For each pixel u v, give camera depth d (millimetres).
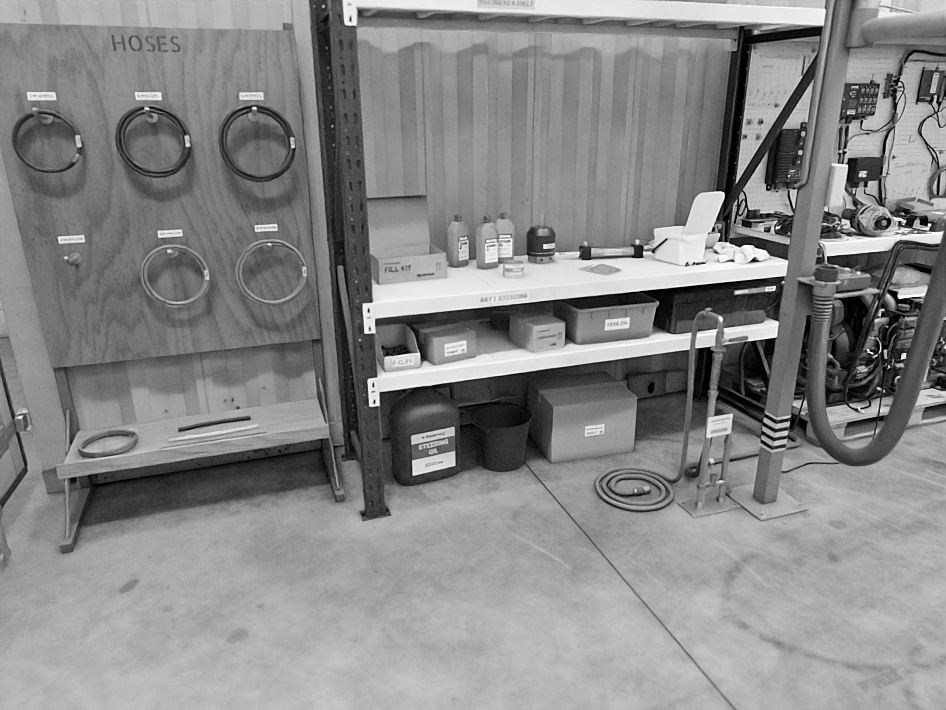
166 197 2745
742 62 3426
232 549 2657
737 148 3532
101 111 2579
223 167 2780
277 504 2958
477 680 2041
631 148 3476
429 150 3138
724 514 2864
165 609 2340
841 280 2558
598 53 3280
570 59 3247
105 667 2098
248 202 2854
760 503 2927
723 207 3595
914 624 2250
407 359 2721
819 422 2600
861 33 2269
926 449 3394
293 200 2911
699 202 2975
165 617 2303
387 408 3481
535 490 3053
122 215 2713
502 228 3131
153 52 2574
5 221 2670
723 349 2652
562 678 2046
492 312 3254
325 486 3096
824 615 2292
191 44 2607
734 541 2686
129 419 3088
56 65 2487
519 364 2854
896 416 2310
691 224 3035
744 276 3104
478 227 3045
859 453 2461
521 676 2054
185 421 3017
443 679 2045
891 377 3592
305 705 1959
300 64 2846
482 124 3181
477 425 3150
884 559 2573
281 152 2835
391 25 2792
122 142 2575
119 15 2615
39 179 2581
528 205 3387
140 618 2299
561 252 3561
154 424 2990
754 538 2703
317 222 3072
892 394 3615
